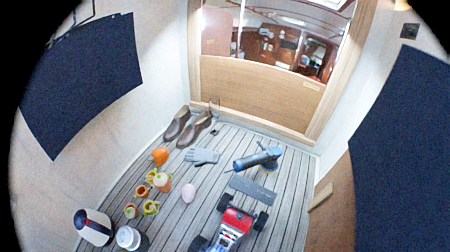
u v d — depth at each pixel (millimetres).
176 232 493
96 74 227
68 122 206
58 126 173
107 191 528
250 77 623
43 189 176
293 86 582
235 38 3147
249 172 693
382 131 183
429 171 72
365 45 298
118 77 317
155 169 598
